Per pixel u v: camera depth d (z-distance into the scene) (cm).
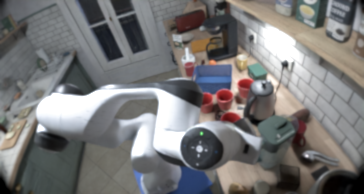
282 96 105.3
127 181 178.4
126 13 249.7
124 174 185.2
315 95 84.5
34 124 143.3
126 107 268.2
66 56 246.0
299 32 58.9
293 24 64.1
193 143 28.3
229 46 140.3
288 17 69.4
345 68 42.2
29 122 144.5
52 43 246.3
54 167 155.8
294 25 63.4
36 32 230.9
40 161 140.6
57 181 152.0
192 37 190.4
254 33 126.6
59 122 37.2
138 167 59.0
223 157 27.7
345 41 48.5
